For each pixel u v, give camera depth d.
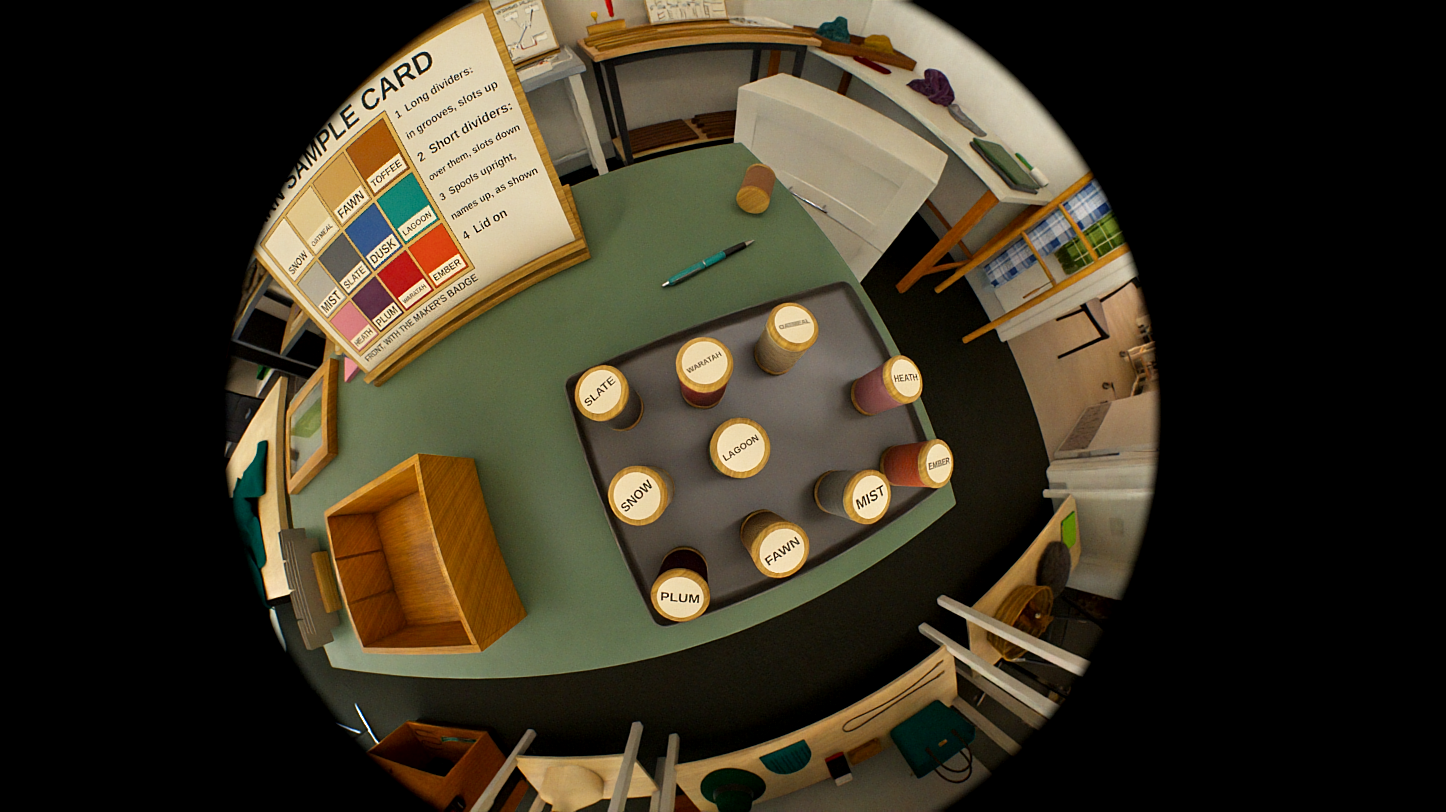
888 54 0.654
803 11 0.680
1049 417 1.131
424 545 0.270
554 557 0.275
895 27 0.593
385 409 0.313
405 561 0.265
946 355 1.219
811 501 0.277
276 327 0.856
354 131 0.098
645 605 0.247
